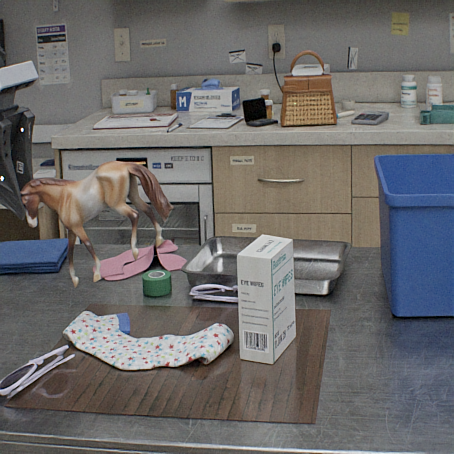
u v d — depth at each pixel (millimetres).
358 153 2791
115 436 1035
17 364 1243
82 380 1182
